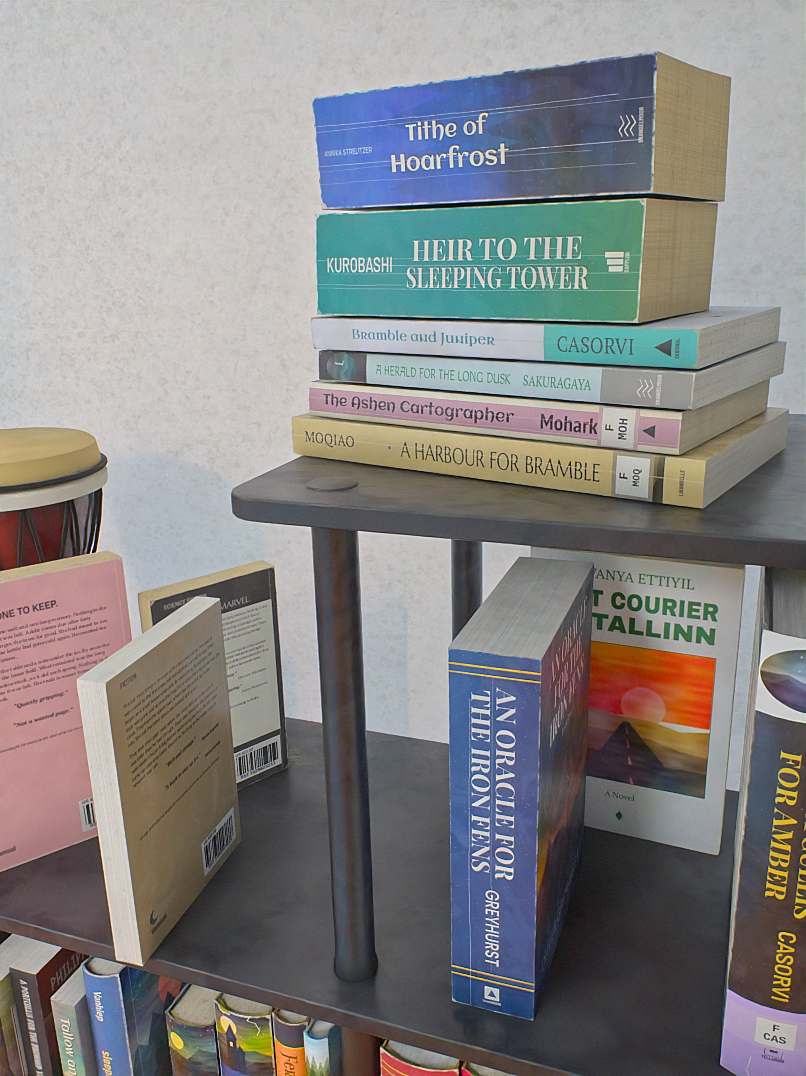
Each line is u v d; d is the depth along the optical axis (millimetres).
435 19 662
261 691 719
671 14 611
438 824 676
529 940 488
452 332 448
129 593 912
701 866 624
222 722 623
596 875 617
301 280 755
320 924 578
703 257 458
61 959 683
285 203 740
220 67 726
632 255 392
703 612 590
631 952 550
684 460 399
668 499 408
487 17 650
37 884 621
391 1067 546
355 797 499
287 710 886
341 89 699
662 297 418
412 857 640
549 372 426
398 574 802
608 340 405
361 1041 547
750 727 458
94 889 615
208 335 799
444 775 739
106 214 799
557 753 503
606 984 526
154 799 547
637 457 411
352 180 461
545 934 516
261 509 436
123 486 876
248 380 798
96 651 639
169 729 558
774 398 657
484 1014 508
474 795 473
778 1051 452
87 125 780
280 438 804
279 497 437
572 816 574
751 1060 460
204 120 744
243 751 719
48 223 821
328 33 690
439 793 714
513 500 423
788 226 623
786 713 403
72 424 876
